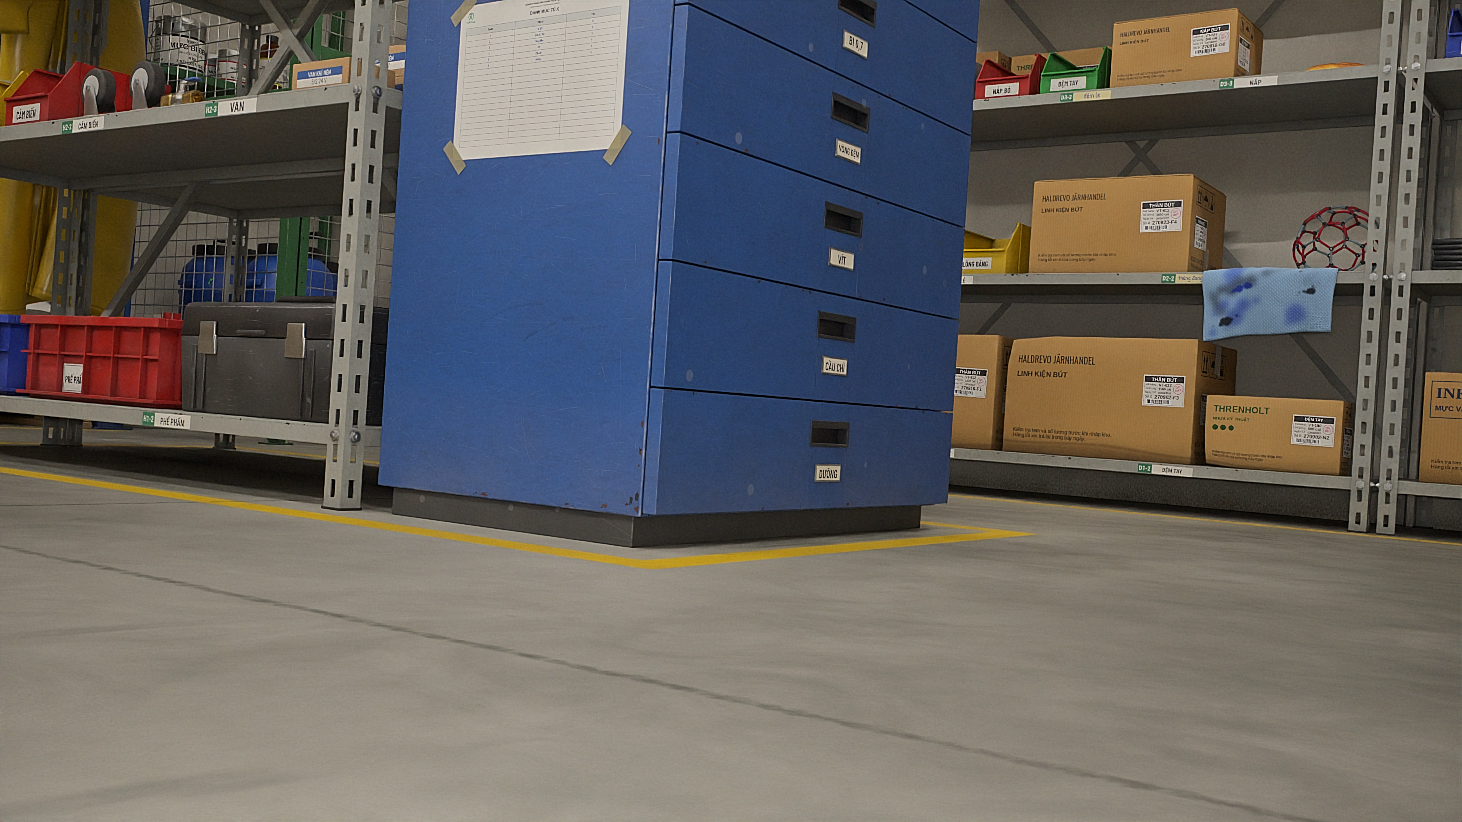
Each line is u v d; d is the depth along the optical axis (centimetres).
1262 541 254.6
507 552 155.8
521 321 179.9
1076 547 213.6
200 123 234.6
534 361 178.3
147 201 329.2
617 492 169.5
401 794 59.7
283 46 273.3
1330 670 110.0
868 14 203.4
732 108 174.9
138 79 236.2
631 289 169.4
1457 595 177.5
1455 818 67.3
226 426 211.1
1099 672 101.9
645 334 167.9
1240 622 136.1
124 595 108.7
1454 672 113.3
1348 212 338.9
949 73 223.7
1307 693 98.9
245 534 157.3
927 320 222.0
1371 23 353.9
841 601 132.2
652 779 64.7
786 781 65.8
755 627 112.7
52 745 64.2
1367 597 167.7
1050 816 62.8
